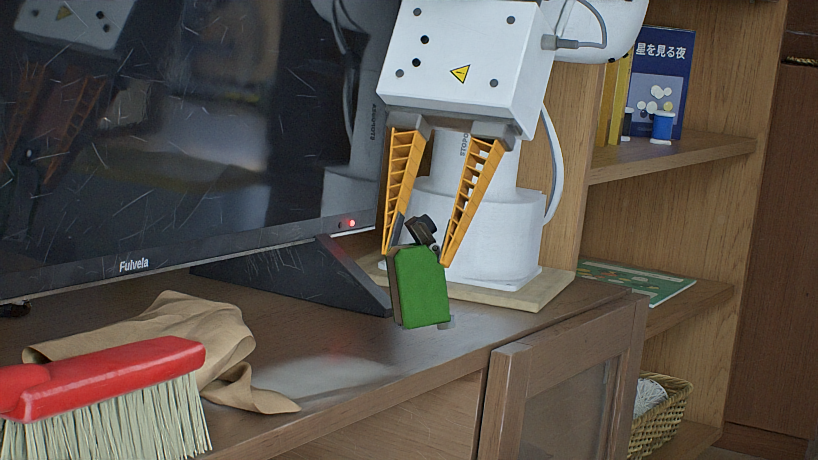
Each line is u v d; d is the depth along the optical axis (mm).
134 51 1063
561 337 1357
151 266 1127
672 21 2445
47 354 1021
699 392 2479
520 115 1117
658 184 2478
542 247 1729
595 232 2529
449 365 1201
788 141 2503
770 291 2537
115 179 1069
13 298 995
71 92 1011
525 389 1300
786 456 2560
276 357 1146
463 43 1125
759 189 2421
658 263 2489
